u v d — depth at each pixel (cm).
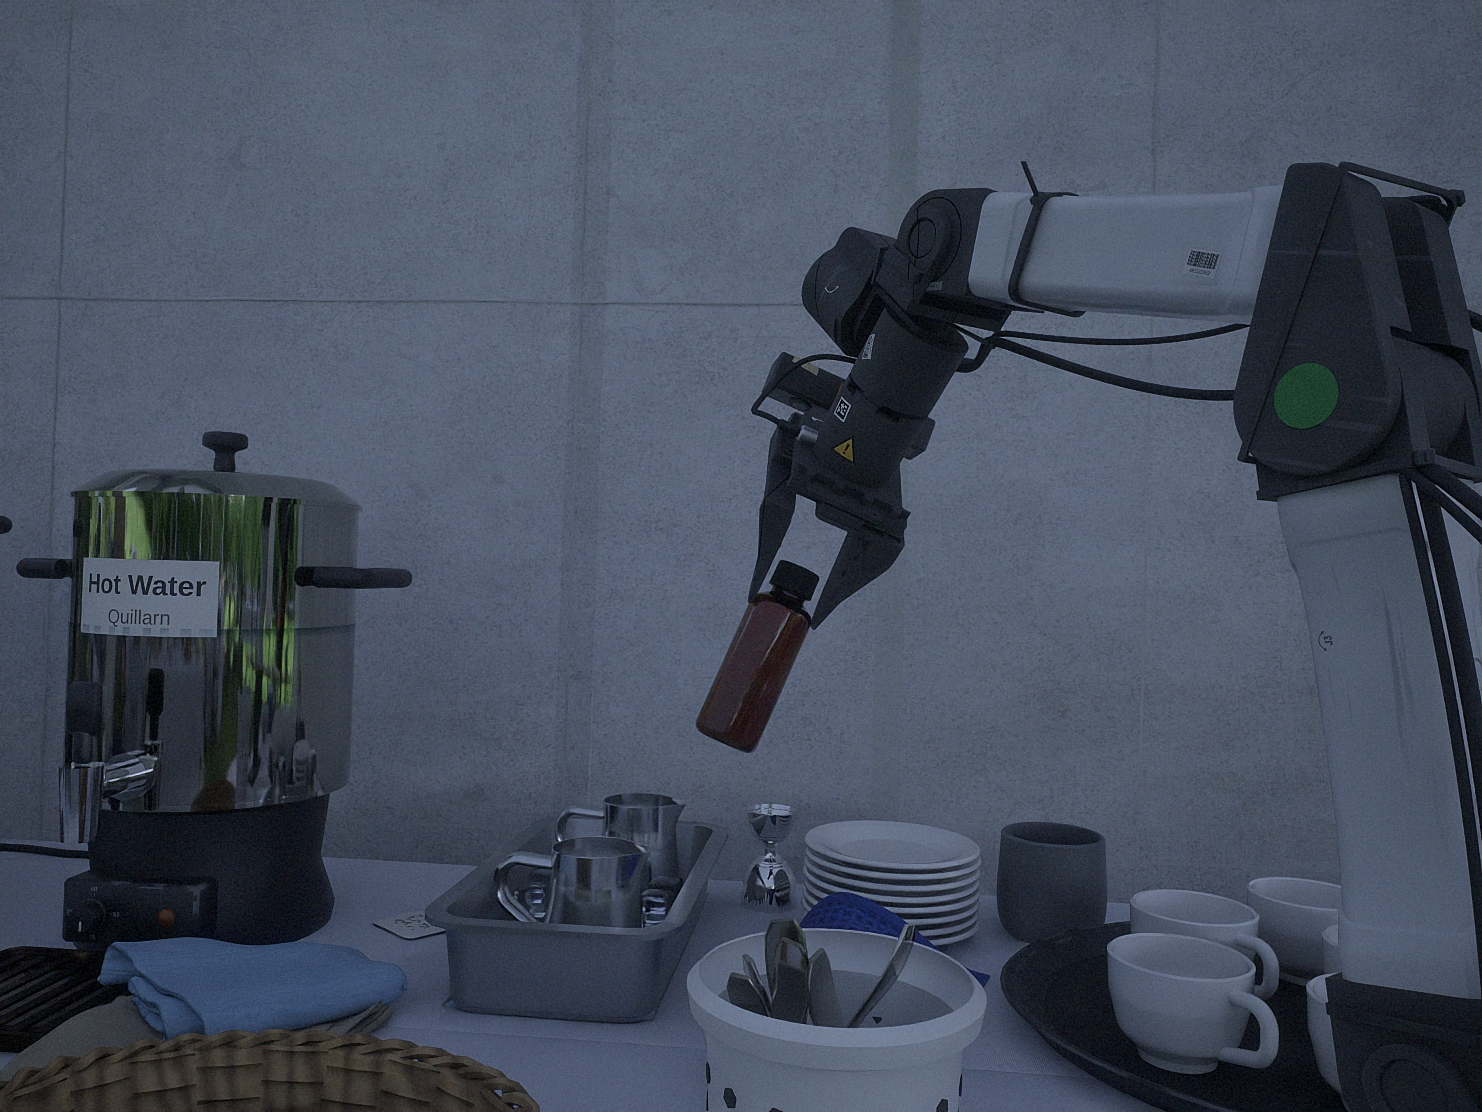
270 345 127.0
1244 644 116.2
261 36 127.7
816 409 81.0
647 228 123.2
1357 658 44.9
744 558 121.6
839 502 69.9
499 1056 68.0
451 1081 55.4
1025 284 59.0
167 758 80.8
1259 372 46.3
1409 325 44.3
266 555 83.6
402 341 125.2
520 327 124.0
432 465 124.4
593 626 123.0
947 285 62.6
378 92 126.1
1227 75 117.3
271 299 126.8
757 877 98.8
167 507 81.0
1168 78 117.8
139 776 79.8
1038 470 118.3
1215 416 116.8
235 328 127.4
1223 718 116.3
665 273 122.9
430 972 81.5
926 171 119.9
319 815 90.9
